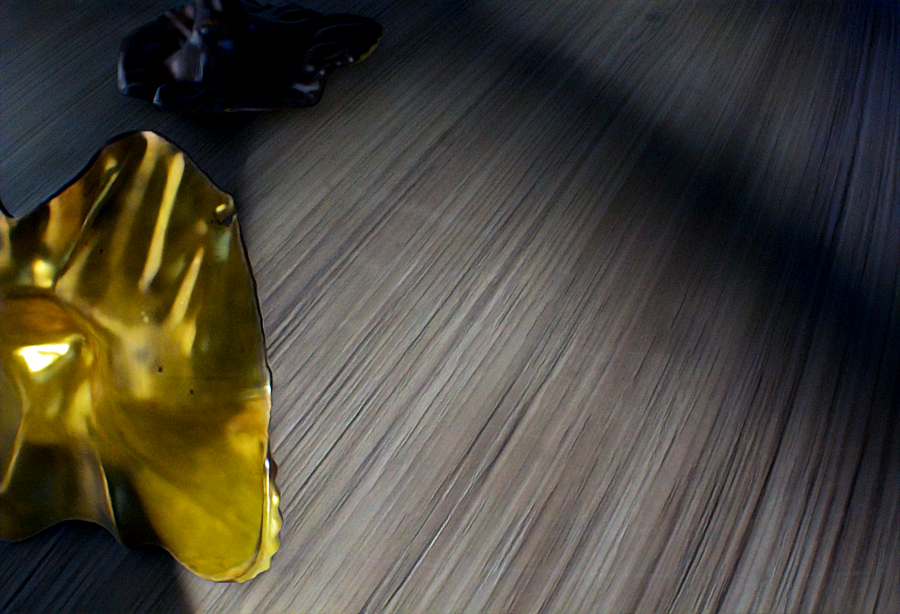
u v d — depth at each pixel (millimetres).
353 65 204
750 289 138
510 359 132
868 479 109
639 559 106
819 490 109
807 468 112
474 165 168
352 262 151
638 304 138
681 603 101
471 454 120
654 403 123
